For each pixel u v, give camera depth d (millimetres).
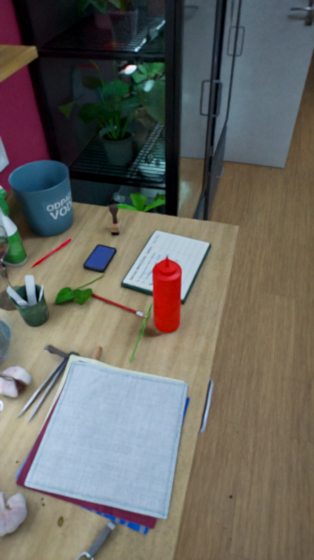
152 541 544
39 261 955
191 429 655
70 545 545
